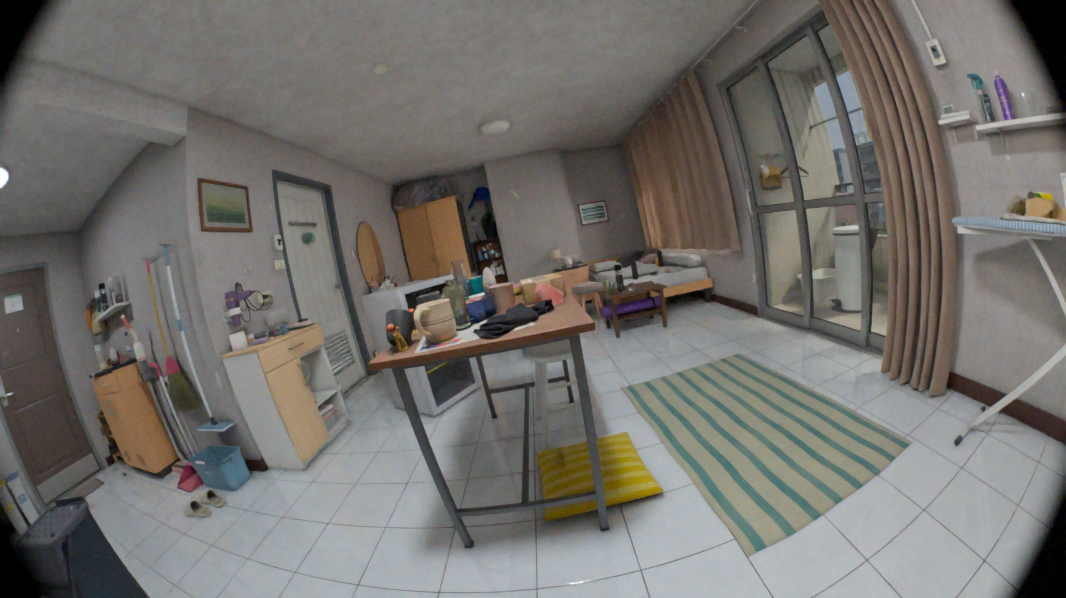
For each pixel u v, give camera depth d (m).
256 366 1.352
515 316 0.808
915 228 0.758
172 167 1.141
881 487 0.552
